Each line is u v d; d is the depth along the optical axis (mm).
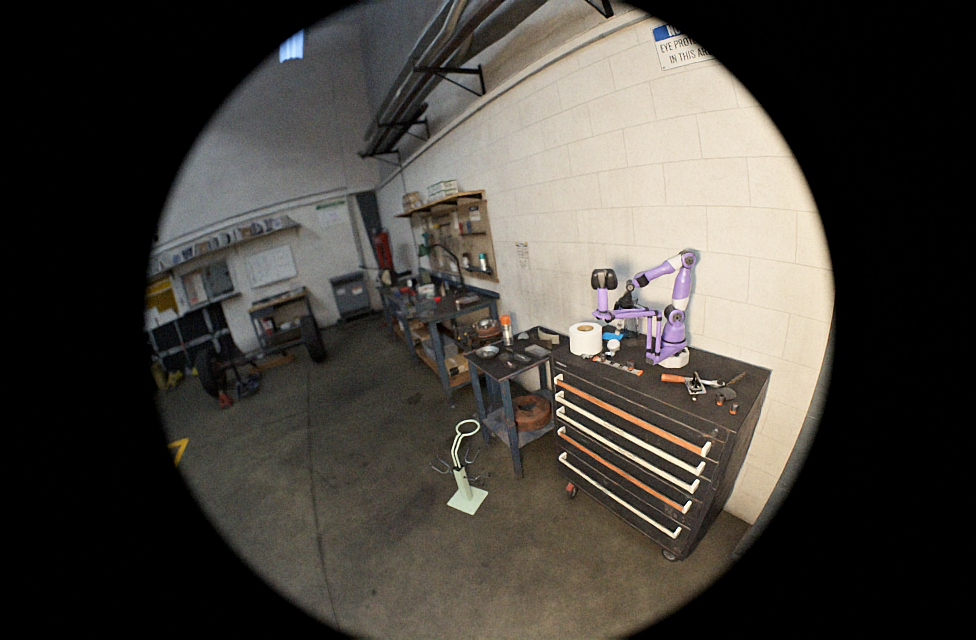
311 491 2000
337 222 6011
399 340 4857
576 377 1372
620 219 1545
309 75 4804
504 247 2609
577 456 1538
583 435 1446
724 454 807
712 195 1073
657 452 1017
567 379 1432
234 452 2456
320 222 5831
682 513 1002
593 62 1275
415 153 3689
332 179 5726
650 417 1061
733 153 919
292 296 5367
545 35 1585
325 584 1264
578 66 1362
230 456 2392
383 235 4724
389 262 4871
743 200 960
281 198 5290
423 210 3717
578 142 1592
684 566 1110
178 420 3075
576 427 1477
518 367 1809
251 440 2657
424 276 4030
